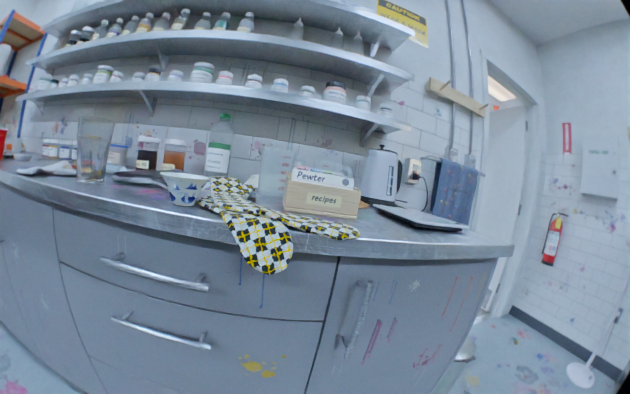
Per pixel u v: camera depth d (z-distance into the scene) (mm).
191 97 773
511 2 855
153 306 300
